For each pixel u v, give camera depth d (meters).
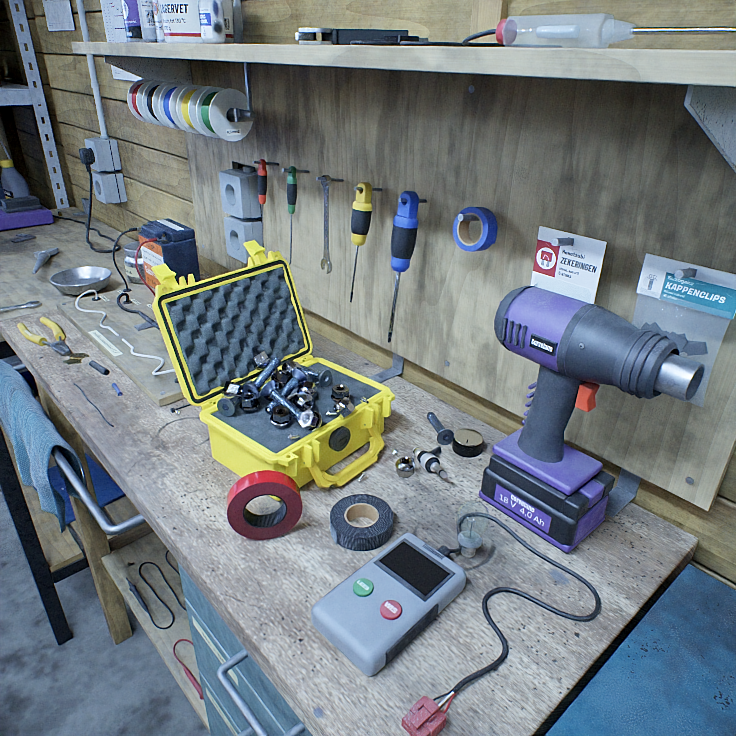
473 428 0.806
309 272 1.011
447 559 0.563
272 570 0.581
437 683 0.480
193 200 1.256
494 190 0.677
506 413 0.802
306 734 0.544
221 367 0.743
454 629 0.525
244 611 0.538
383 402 0.751
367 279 0.899
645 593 0.564
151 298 1.163
